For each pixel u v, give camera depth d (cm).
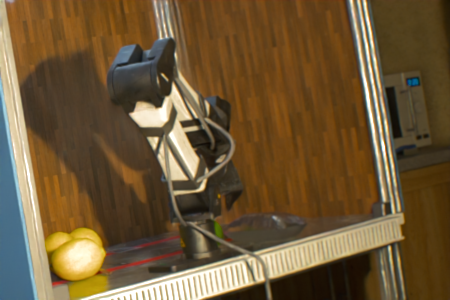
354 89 223.0
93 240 213.7
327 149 231.0
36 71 243.7
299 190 238.9
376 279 348.5
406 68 401.3
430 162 362.5
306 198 237.6
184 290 178.9
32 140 241.4
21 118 167.1
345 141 226.7
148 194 258.6
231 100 251.9
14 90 166.9
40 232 167.2
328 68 227.7
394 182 216.7
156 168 260.7
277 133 241.9
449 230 373.3
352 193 227.1
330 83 227.8
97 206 249.8
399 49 402.6
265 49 241.3
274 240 204.5
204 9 254.8
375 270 348.6
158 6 263.1
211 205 188.7
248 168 250.5
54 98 245.8
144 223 257.2
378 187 217.8
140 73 175.6
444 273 369.6
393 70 406.2
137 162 257.6
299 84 234.8
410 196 362.3
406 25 398.6
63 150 245.9
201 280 180.9
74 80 249.4
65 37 249.1
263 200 248.1
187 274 180.4
